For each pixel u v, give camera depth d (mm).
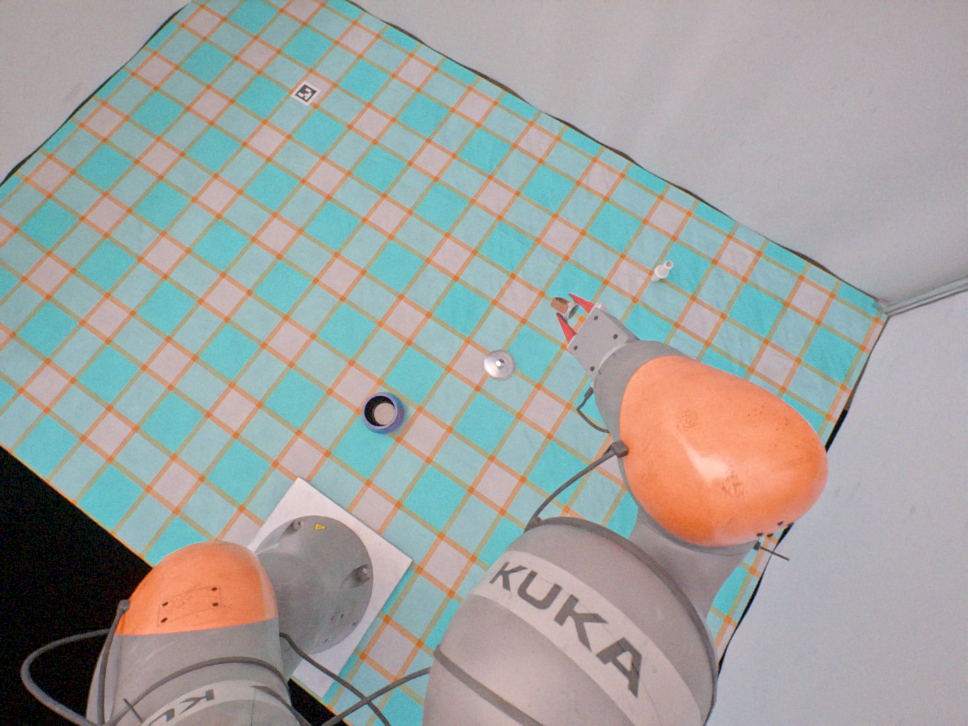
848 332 968
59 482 892
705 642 226
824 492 846
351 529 858
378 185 1041
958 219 754
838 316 976
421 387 937
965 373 729
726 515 285
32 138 1040
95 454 904
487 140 1069
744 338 964
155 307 973
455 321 969
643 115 945
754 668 753
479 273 994
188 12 1147
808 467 278
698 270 998
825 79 697
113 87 1096
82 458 902
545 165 1055
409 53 1123
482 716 198
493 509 885
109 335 958
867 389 913
